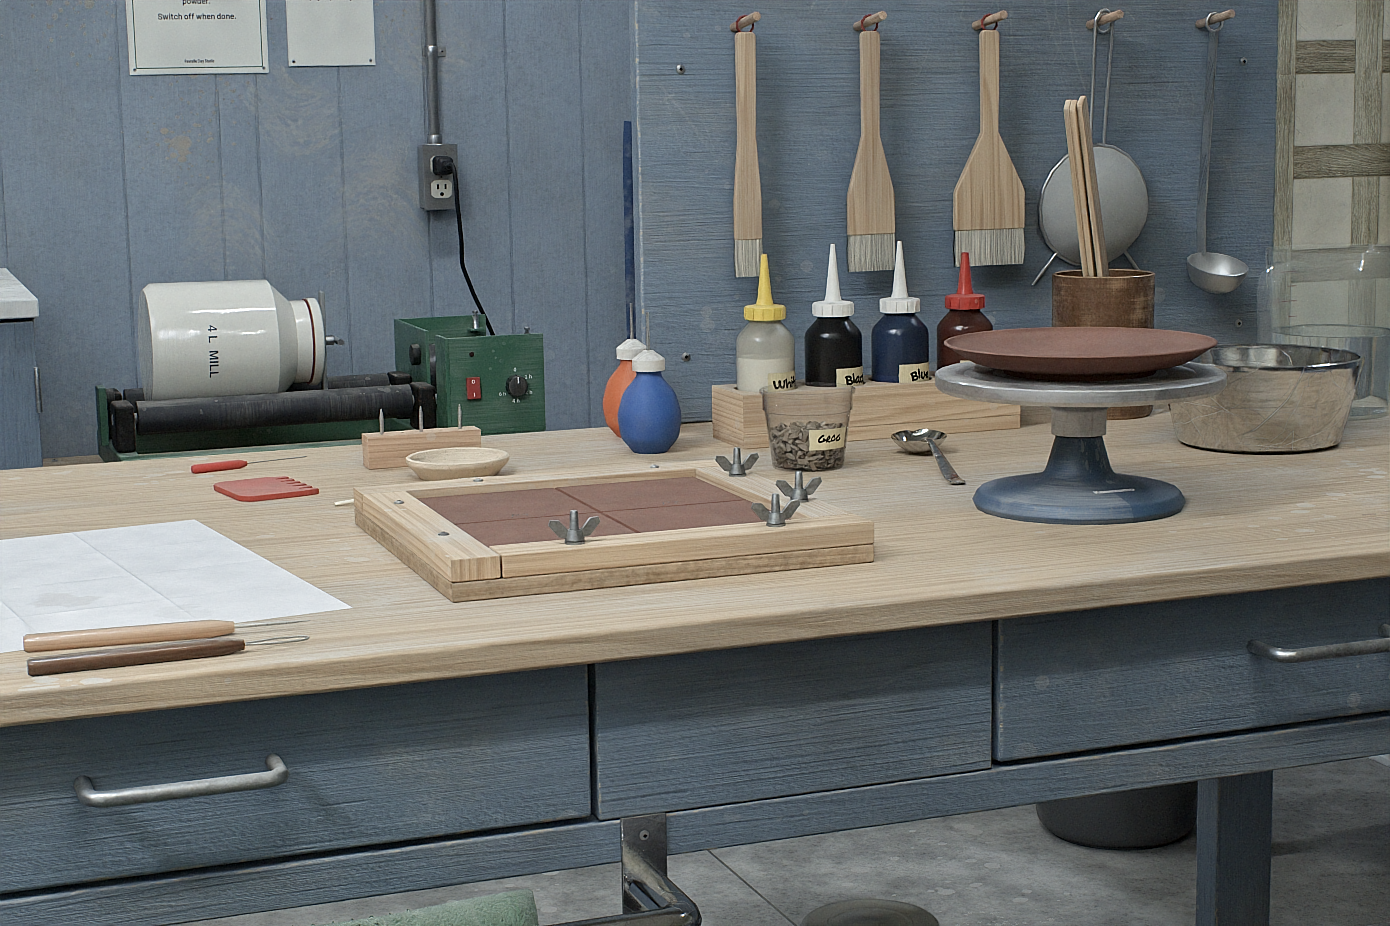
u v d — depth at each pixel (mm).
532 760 1280
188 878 1222
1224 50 2153
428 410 3388
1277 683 1450
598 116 3805
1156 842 3443
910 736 1364
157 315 3258
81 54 3501
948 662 1365
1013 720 1386
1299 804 3657
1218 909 2235
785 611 1291
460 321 3659
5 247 3506
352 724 1240
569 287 3831
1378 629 1472
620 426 1855
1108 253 2099
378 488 1563
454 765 1264
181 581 1396
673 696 1305
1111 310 1976
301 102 3630
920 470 1752
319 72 3633
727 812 1328
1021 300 2116
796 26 1999
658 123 1967
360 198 3685
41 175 3507
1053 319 2020
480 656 1229
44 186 3511
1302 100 3306
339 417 3355
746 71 1956
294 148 3636
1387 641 1431
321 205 3665
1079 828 3451
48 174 3510
